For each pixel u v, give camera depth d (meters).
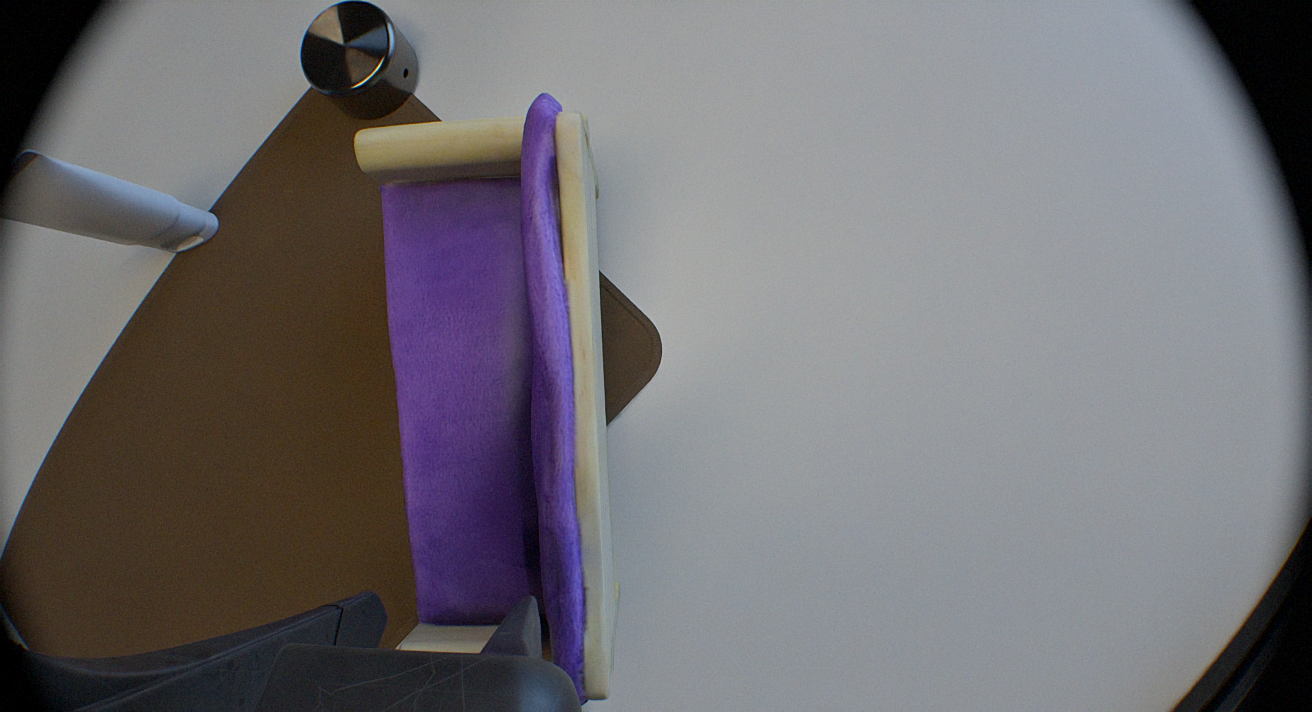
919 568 0.276
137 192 0.216
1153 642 0.275
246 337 0.275
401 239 0.223
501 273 0.220
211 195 0.273
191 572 0.284
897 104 0.262
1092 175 0.261
